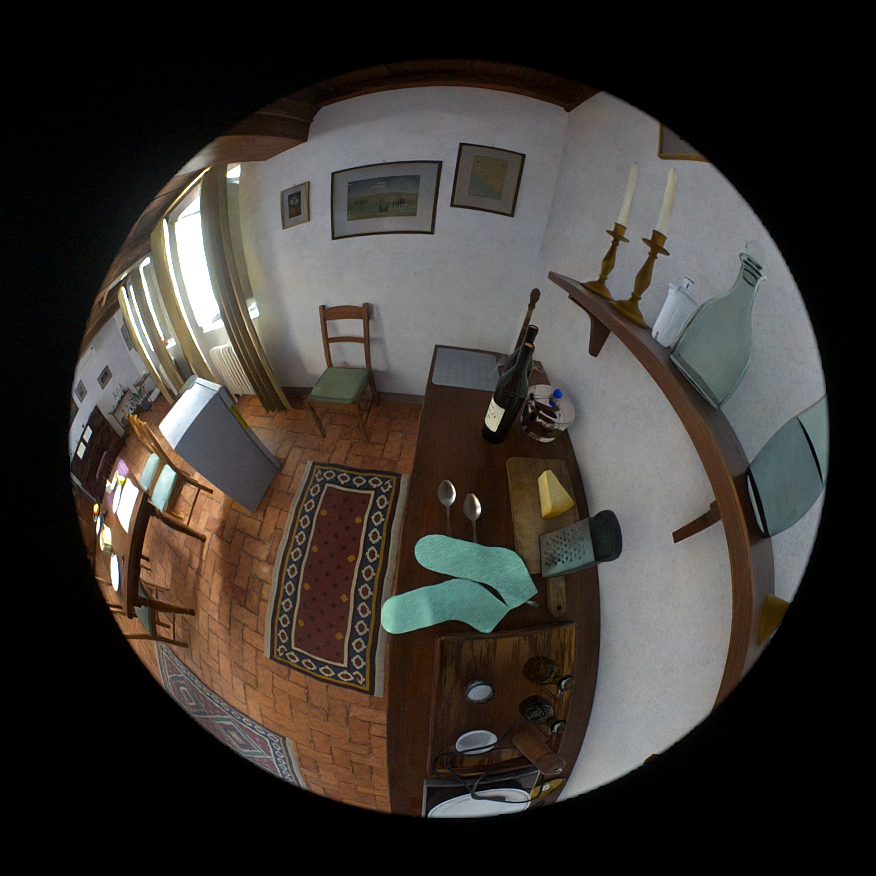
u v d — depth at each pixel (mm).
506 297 1163
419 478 535
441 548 433
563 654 283
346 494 1383
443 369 802
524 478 545
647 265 200
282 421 1681
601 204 317
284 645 669
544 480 503
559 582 387
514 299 1167
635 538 331
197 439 635
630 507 370
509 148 379
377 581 1079
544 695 216
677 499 246
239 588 796
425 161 480
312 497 1326
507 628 337
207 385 741
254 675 409
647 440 347
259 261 809
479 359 874
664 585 210
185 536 807
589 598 371
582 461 593
